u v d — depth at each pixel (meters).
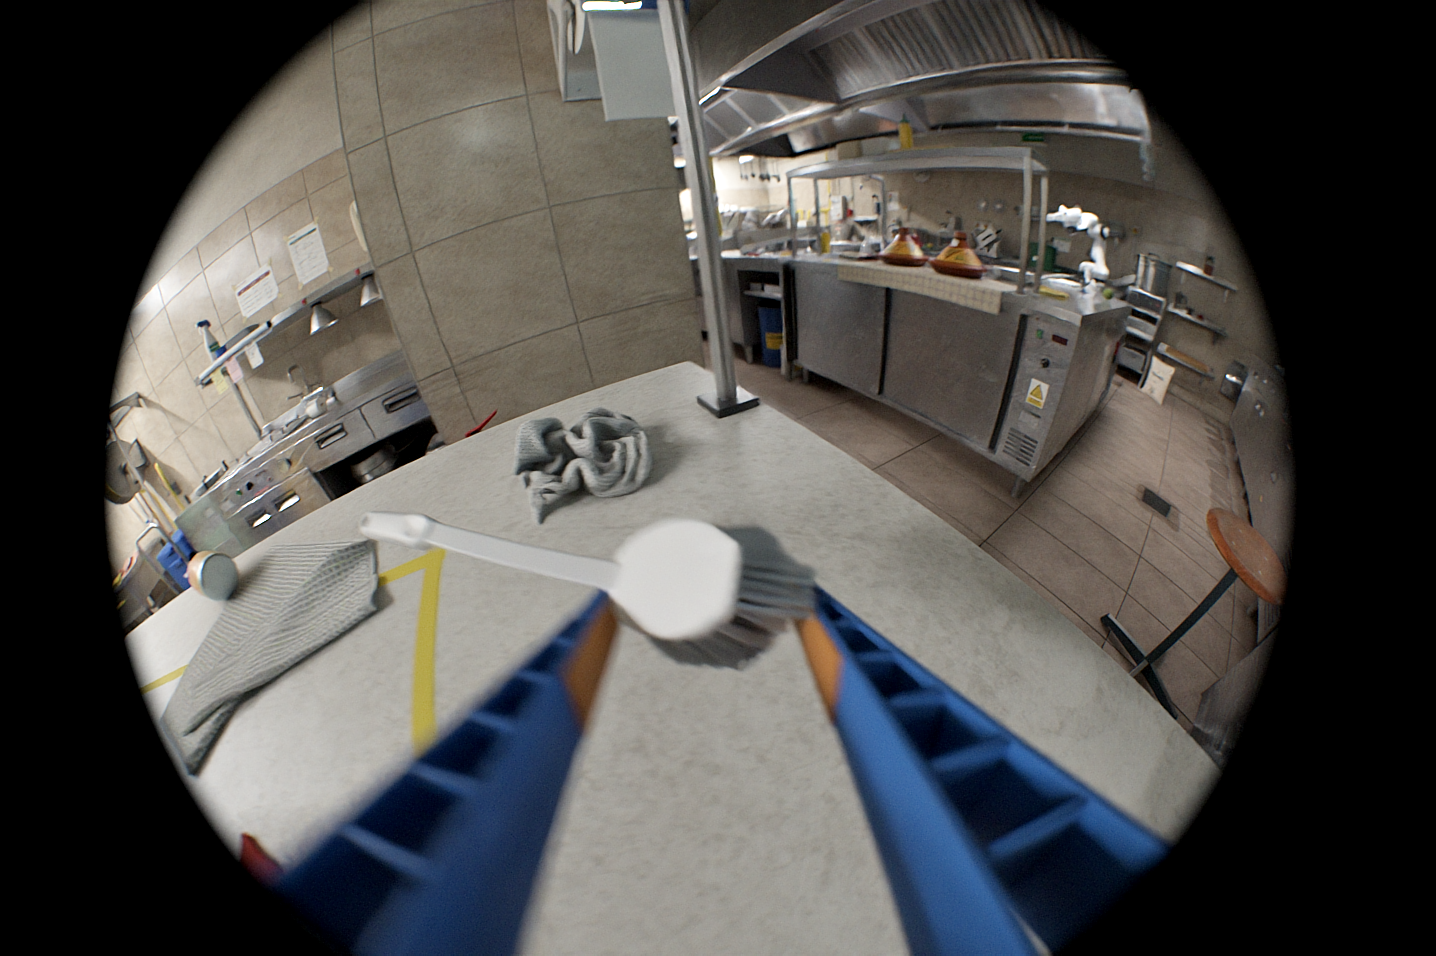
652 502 0.330
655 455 0.393
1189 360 1.528
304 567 0.311
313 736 0.150
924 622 0.198
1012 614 0.184
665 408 0.485
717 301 0.380
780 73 1.523
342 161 0.855
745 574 0.085
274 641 0.204
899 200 4.257
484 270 0.838
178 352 0.687
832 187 5.208
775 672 0.192
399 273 0.720
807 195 5.810
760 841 0.121
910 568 0.232
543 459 0.364
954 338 1.340
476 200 0.719
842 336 1.965
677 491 0.338
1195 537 0.833
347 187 0.951
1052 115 1.067
